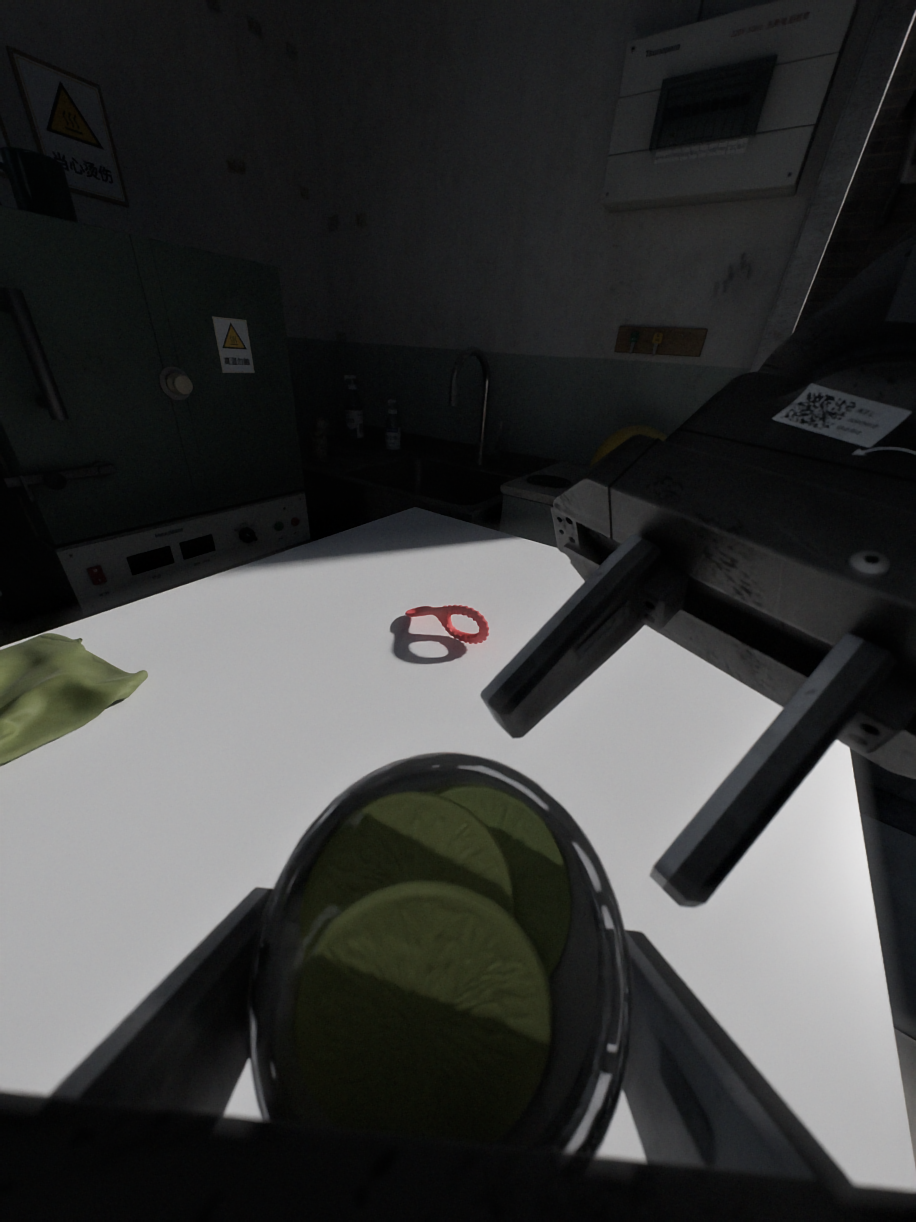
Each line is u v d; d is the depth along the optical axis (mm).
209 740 395
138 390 804
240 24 1185
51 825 319
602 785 380
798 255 883
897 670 85
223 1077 66
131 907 277
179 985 62
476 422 1519
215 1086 64
